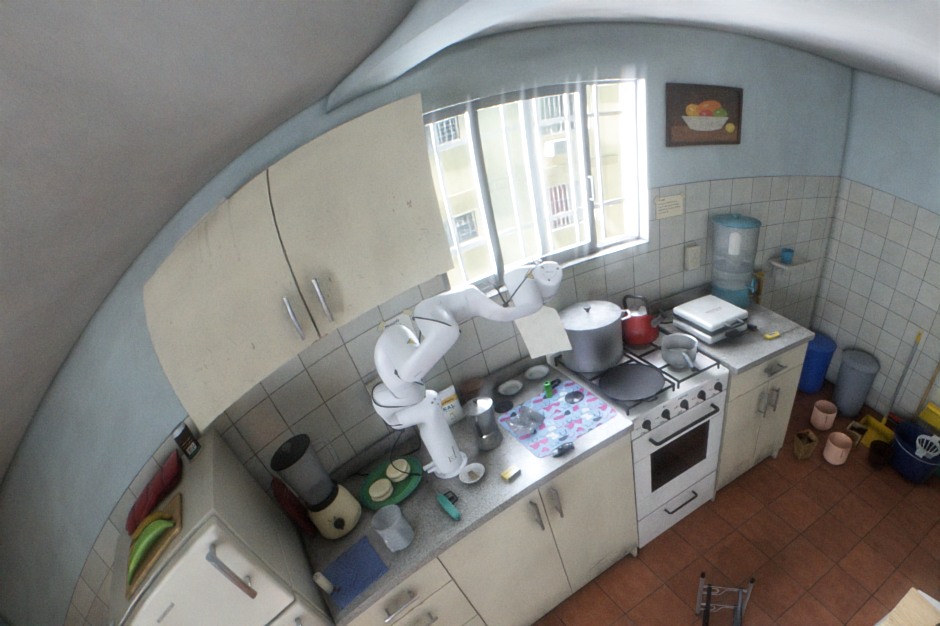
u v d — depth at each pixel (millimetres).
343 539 1337
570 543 1841
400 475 1418
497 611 1803
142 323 390
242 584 805
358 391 1283
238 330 652
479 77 599
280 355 799
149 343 496
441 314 878
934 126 1102
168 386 687
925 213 1661
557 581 1966
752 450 2356
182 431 745
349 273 785
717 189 1550
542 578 1872
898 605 1376
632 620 2179
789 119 1332
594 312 1533
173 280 334
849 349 2754
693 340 1677
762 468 2631
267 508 1147
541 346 1391
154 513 668
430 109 634
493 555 1562
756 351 1778
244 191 315
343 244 710
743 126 1291
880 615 2188
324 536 1320
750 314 1942
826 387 3035
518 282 983
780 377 2014
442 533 1335
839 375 2672
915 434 2564
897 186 1643
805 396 2973
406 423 1217
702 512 2473
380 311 1135
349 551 1310
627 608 2208
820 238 2196
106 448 532
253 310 650
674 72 899
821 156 1637
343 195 595
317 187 517
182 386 604
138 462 721
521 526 1563
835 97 1244
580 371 1663
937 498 2560
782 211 1863
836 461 2611
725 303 1793
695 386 1677
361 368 1232
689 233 1683
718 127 1244
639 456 1764
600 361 1629
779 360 1902
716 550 2359
